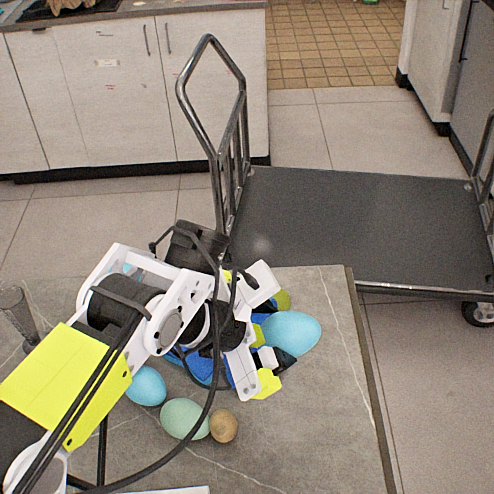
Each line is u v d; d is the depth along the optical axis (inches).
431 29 106.43
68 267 90.47
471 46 94.73
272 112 124.54
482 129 93.46
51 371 14.50
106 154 103.14
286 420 30.22
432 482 60.52
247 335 21.21
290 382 32.06
